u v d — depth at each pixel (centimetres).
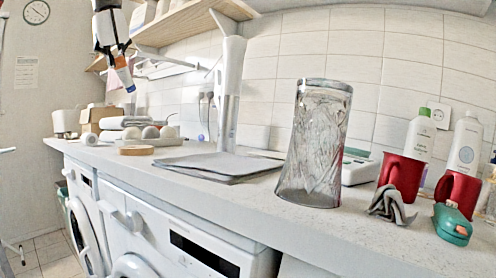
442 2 32.8
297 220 21.2
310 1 57.6
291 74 74.5
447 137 49.6
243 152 71.8
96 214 70.1
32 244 143.6
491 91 36.0
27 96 116.7
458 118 45.7
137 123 83.4
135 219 43.5
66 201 118.5
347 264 18.3
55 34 111.8
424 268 14.2
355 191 36.3
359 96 63.0
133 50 112.8
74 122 125.0
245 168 40.9
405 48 48.5
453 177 28.9
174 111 118.3
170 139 72.9
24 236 145.9
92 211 73.0
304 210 24.1
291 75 74.6
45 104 132.5
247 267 29.4
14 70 98.3
